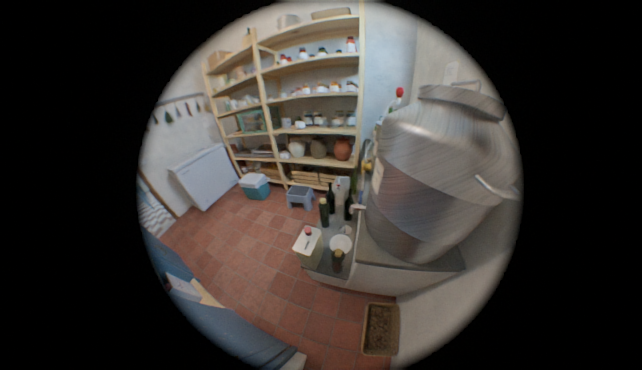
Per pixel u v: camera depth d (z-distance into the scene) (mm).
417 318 427
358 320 657
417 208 236
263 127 1420
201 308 351
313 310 726
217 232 1251
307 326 632
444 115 162
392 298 753
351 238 821
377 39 759
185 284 556
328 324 645
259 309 695
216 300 623
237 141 2047
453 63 343
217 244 1123
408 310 537
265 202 1698
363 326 620
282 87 1294
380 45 792
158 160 990
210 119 1706
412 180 224
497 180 115
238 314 631
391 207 302
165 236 1062
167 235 1084
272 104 1246
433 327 298
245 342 306
